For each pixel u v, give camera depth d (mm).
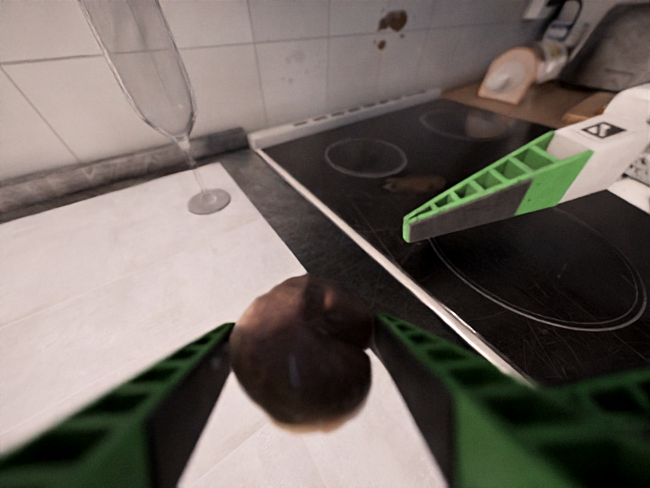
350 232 276
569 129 95
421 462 137
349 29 429
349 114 510
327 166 378
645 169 89
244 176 364
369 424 149
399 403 157
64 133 299
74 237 269
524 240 260
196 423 56
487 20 630
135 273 233
